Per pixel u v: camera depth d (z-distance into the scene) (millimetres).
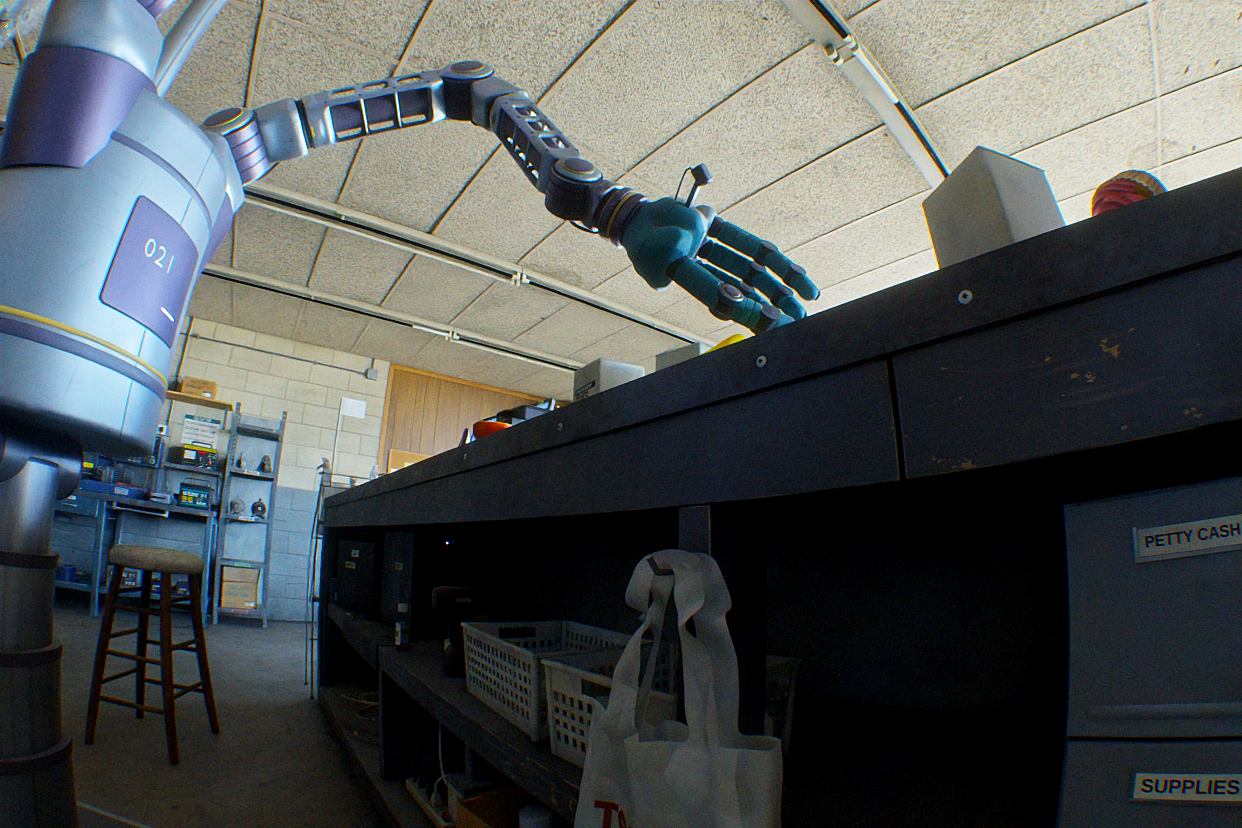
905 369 334
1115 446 222
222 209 641
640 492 533
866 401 356
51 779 303
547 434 688
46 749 315
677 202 656
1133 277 211
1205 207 174
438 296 3765
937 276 317
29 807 265
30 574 352
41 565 368
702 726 366
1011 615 731
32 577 354
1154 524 227
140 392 459
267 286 3355
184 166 481
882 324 348
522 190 2612
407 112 867
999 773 470
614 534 1635
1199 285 182
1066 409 243
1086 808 210
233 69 1596
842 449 365
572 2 1535
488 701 900
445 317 4128
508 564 2103
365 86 824
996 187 306
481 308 3982
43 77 299
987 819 375
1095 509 262
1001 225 303
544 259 3302
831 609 1022
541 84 1920
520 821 797
